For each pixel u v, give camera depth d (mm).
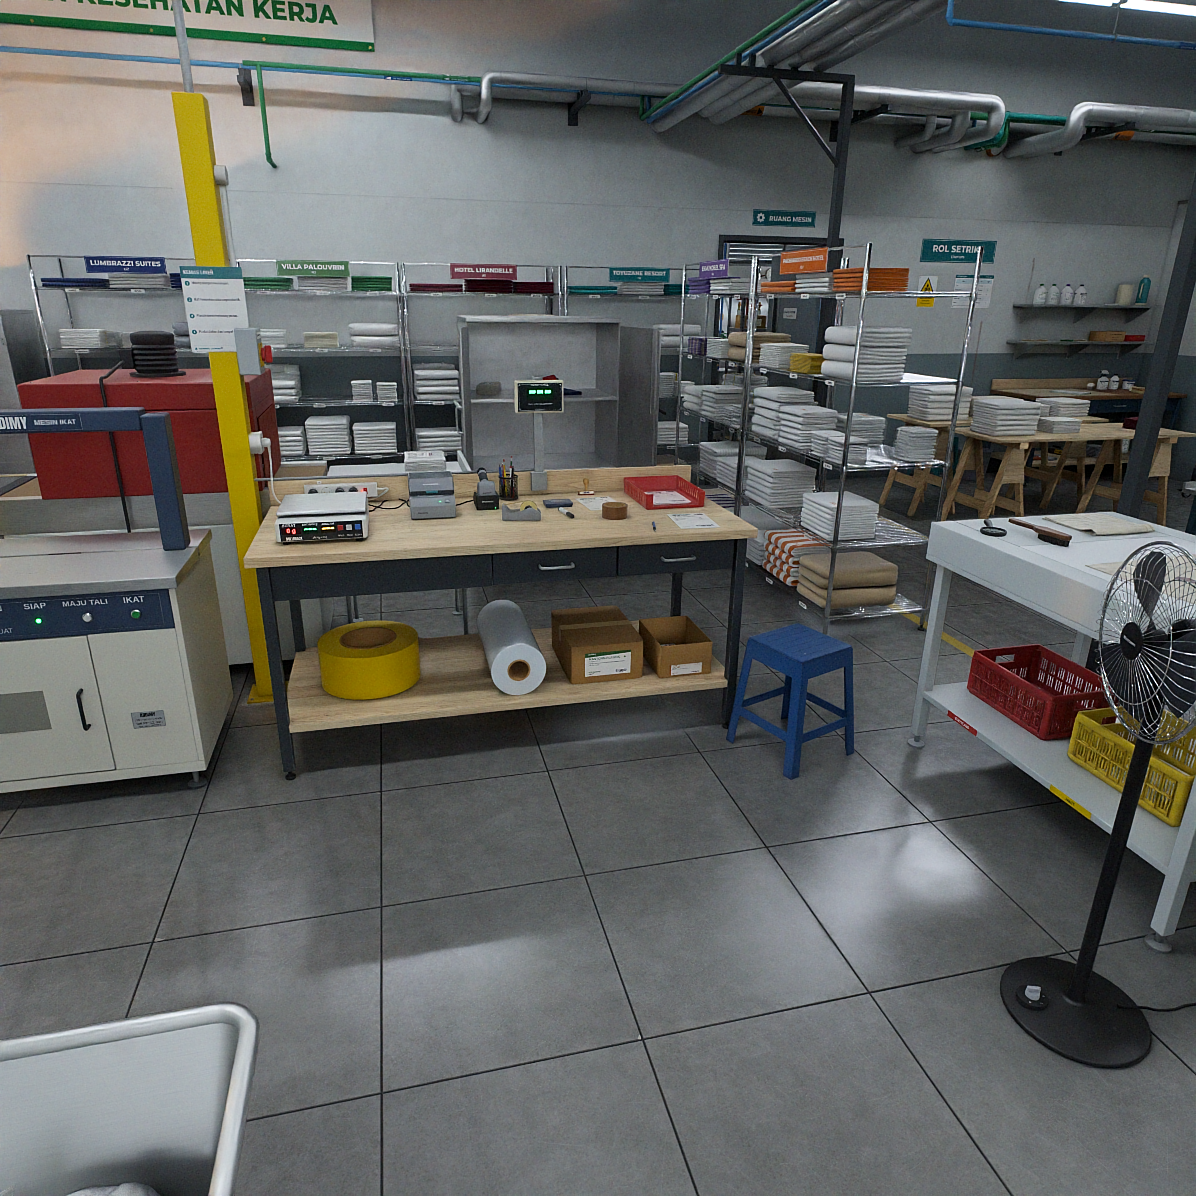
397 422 6917
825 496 4315
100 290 5573
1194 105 7700
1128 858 2575
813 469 4792
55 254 5952
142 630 2647
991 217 7585
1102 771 2541
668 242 6962
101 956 2149
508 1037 1926
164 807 2779
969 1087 1815
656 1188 1601
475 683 3207
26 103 5627
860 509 4150
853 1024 1970
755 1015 1993
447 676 3264
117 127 5792
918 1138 1703
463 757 3103
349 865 2504
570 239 6765
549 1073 1837
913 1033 1948
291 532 2750
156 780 2934
